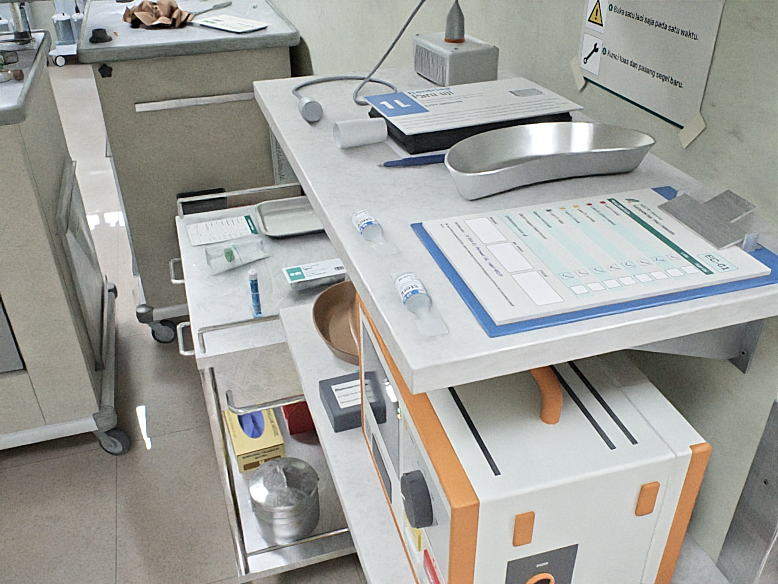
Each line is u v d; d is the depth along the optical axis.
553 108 0.743
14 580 1.855
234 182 2.475
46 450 2.252
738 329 0.627
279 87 0.923
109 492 2.103
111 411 2.137
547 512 0.565
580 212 0.589
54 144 2.181
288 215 1.693
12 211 1.766
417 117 0.721
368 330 0.757
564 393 0.638
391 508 0.784
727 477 0.691
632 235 0.554
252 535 1.636
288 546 1.556
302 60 2.387
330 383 0.935
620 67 0.740
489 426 0.603
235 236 1.605
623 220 0.576
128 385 2.516
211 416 1.308
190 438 2.289
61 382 2.047
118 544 1.946
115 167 2.327
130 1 2.711
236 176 2.466
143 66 2.198
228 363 1.256
